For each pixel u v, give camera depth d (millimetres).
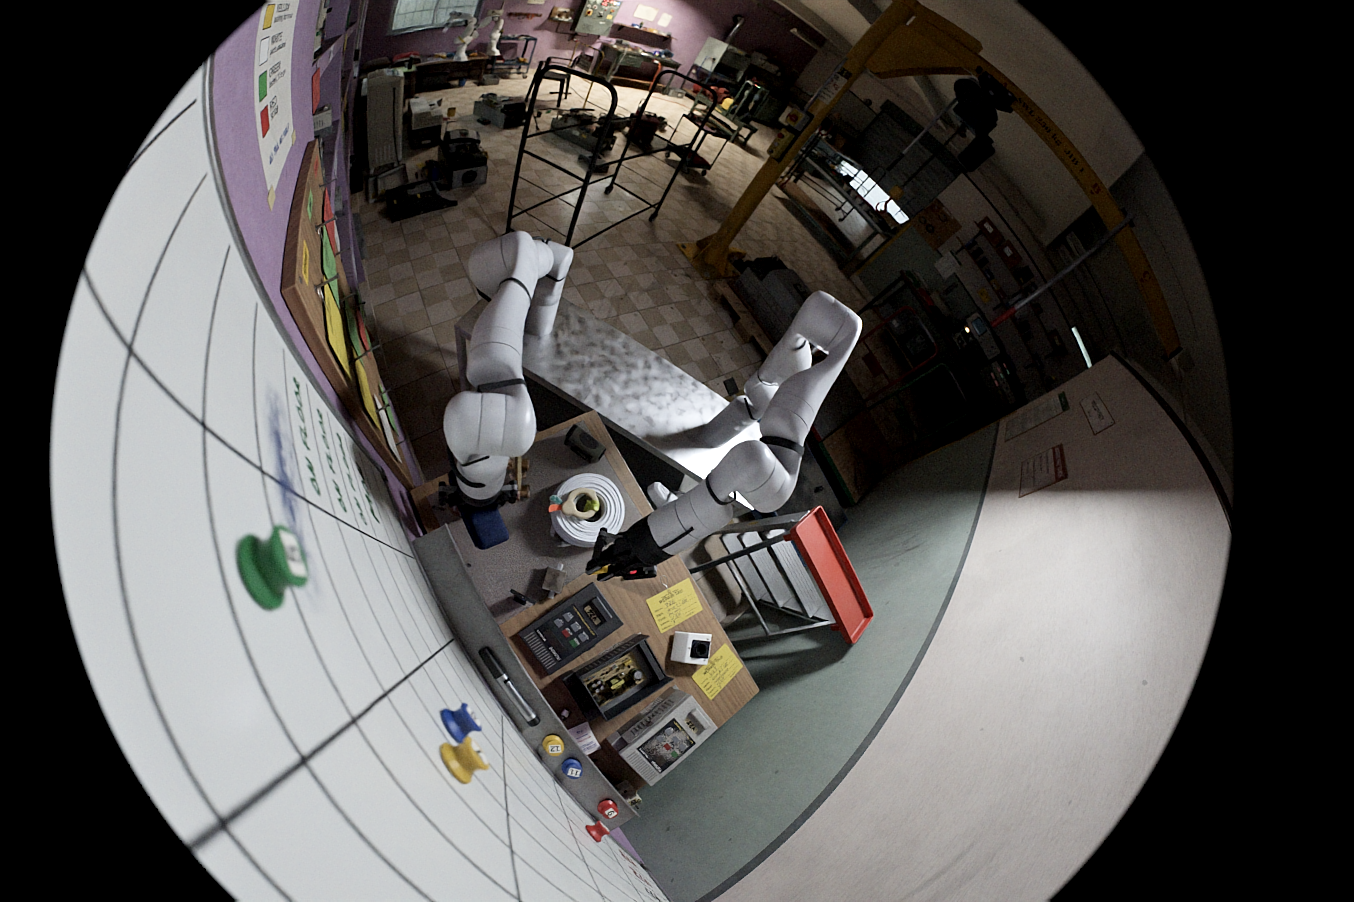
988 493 1034
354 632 155
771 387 939
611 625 773
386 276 1708
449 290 1832
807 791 498
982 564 753
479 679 428
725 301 2593
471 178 2128
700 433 1216
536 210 2297
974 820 187
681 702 703
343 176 919
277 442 143
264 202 144
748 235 3183
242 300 110
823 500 1903
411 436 1519
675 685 812
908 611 858
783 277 2210
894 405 3117
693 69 4590
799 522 940
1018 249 1907
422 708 186
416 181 2029
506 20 2340
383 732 118
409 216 1888
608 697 688
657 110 4111
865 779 438
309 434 206
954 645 594
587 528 819
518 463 782
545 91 3351
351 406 421
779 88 5524
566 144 2818
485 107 2489
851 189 3265
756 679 1063
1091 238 1275
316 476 197
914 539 1221
